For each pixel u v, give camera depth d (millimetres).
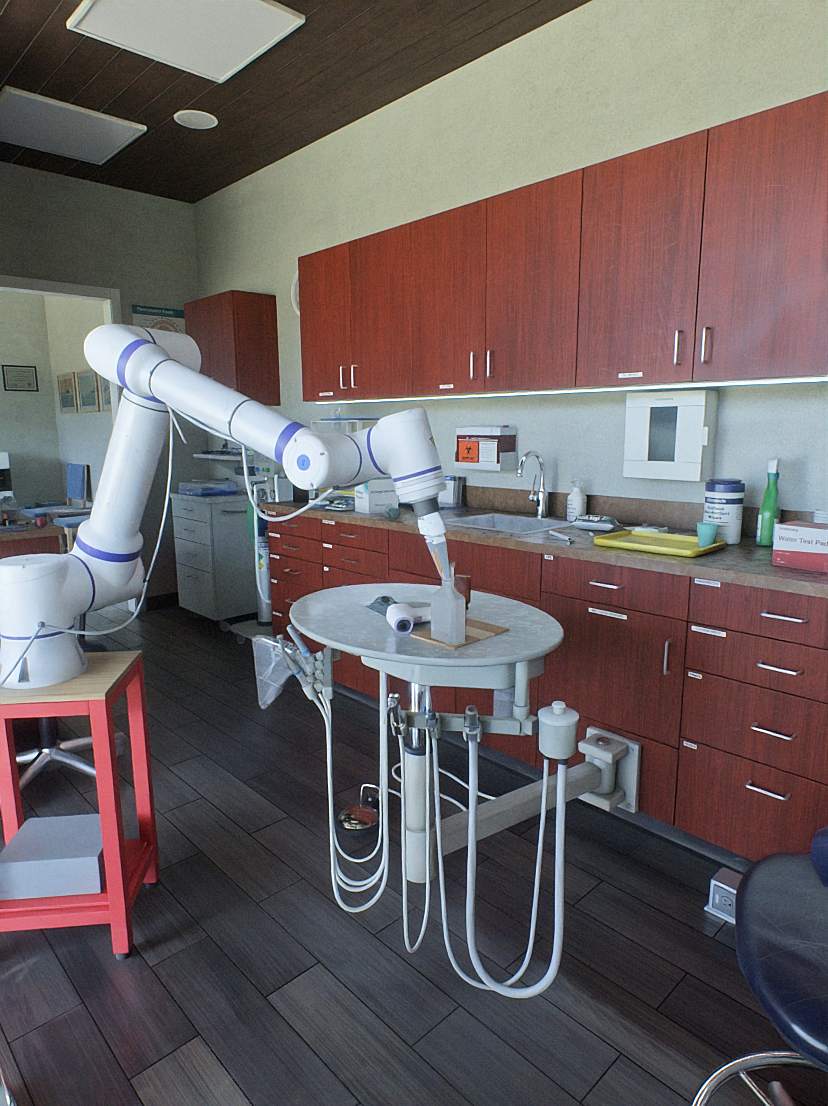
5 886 1669
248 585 4368
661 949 1701
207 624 4516
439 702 2717
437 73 2982
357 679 3093
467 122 2949
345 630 1505
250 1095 1340
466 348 2690
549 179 2329
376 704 3147
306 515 3164
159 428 1635
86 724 3015
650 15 2337
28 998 1571
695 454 2313
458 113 2978
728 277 1955
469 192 2990
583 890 1918
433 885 1944
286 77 3005
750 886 1015
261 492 3896
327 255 3231
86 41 2711
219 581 4224
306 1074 1382
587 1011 1524
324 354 3346
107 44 2733
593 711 2194
